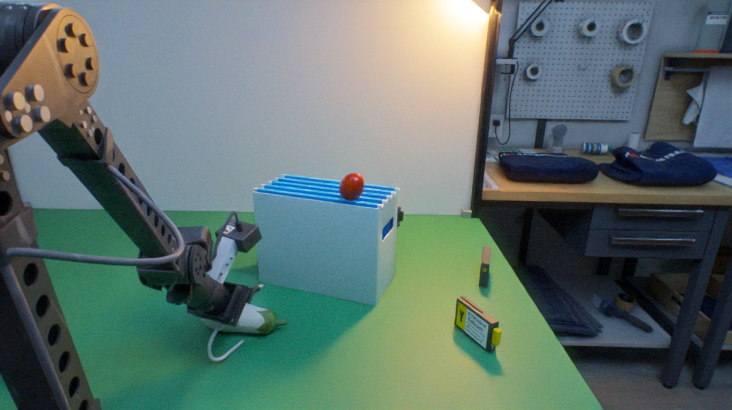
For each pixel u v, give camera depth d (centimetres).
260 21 136.0
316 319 94.7
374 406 71.8
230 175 152.3
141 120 146.2
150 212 50.9
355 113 145.0
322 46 138.3
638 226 163.2
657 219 162.1
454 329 92.1
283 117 145.6
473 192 151.0
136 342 86.4
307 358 82.7
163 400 72.3
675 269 249.9
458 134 147.1
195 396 73.3
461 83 141.7
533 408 71.9
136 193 38.1
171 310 97.2
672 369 183.5
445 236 138.4
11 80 24.0
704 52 189.9
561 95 217.1
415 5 134.2
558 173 162.6
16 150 149.9
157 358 82.1
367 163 150.6
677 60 206.5
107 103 144.5
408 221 150.2
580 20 205.8
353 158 150.0
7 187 26.9
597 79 214.2
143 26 136.7
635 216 161.9
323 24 136.2
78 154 38.1
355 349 85.4
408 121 145.8
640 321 194.8
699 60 211.0
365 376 78.4
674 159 170.6
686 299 175.4
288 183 106.9
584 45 209.3
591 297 219.6
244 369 79.6
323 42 137.9
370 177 152.2
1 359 29.8
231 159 150.4
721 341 178.6
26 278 30.6
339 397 73.5
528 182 167.5
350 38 137.4
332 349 85.3
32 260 29.1
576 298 218.5
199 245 70.9
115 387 74.9
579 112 219.6
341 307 99.3
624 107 218.3
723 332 177.2
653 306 218.7
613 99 217.1
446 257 124.3
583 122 224.3
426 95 143.0
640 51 209.6
